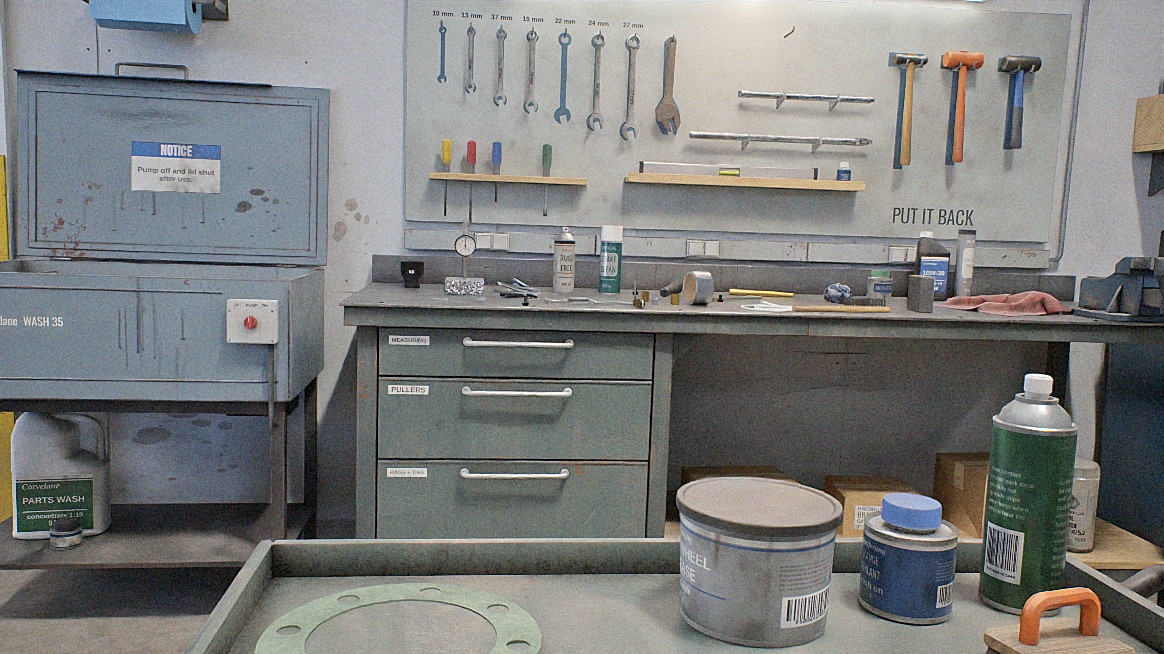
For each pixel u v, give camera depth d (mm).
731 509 742
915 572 767
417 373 2356
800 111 3087
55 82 2832
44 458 2584
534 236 3027
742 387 3207
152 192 2873
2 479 2948
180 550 2555
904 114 3078
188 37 2878
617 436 2432
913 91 3120
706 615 736
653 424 2443
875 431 3279
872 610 792
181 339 2383
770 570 710
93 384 2374
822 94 3088
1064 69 3167
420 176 2979
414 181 2979
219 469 3048
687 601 756
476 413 2384
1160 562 2651
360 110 2958
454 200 3000
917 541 765
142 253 2876
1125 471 3185
